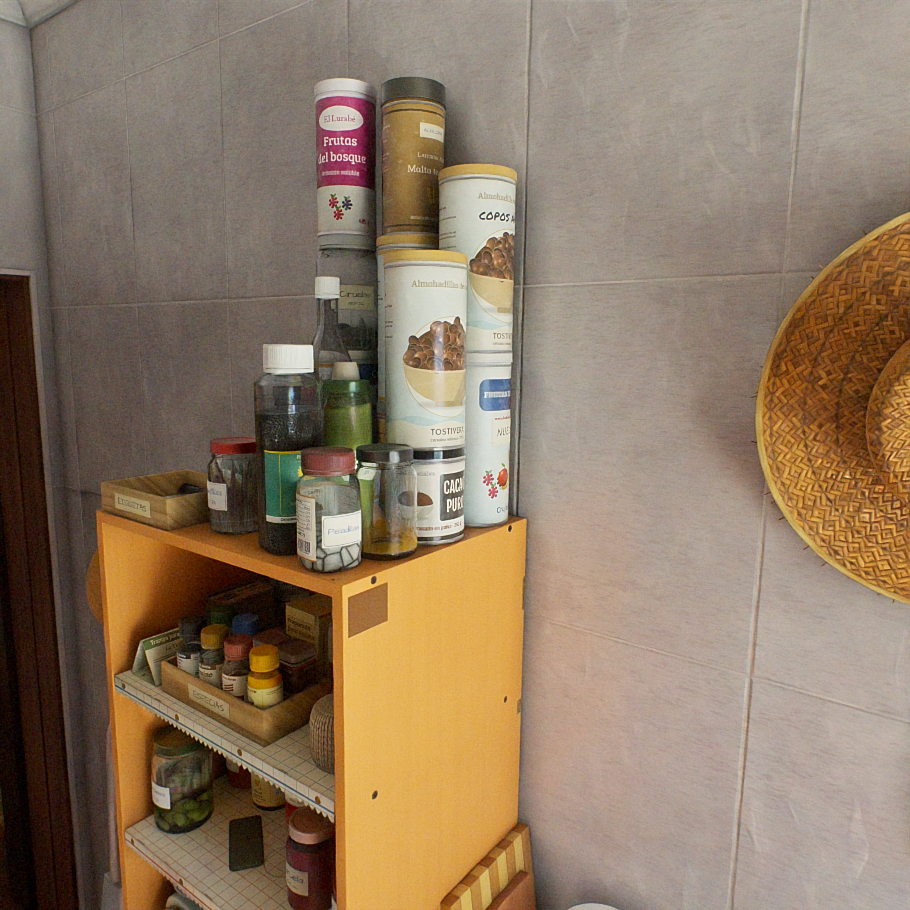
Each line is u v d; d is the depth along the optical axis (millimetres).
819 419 728
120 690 1018
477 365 893
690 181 802
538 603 996
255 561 783
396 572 764
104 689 1858
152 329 1514
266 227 1252
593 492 923
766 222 759
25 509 1893
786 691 805
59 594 1876
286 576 753
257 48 1211
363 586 724
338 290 923
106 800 1930
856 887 784
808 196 732
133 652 1048
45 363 1791
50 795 2023
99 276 1623
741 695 836
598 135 862
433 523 840
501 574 942
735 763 851
